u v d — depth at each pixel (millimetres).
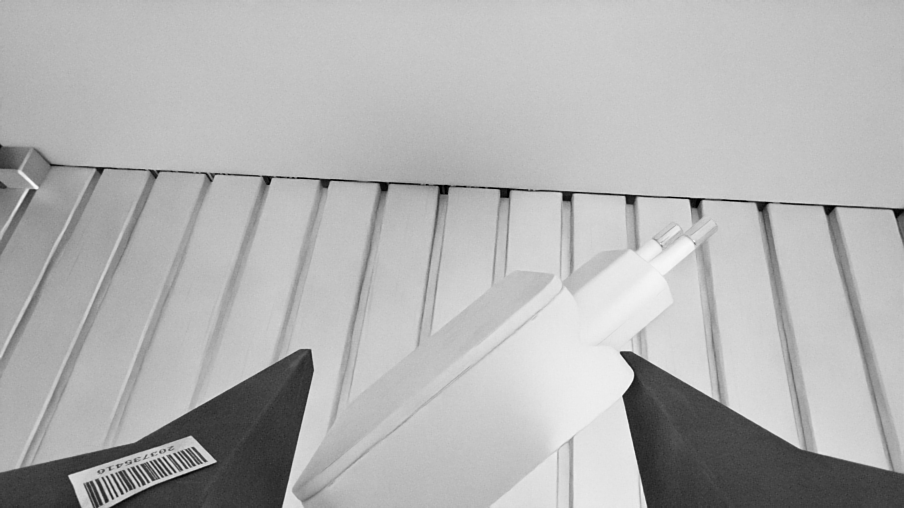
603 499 385
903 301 443
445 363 120
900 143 421
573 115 429
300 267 490
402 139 470
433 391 113
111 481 82
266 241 497
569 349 114
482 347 114
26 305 479
